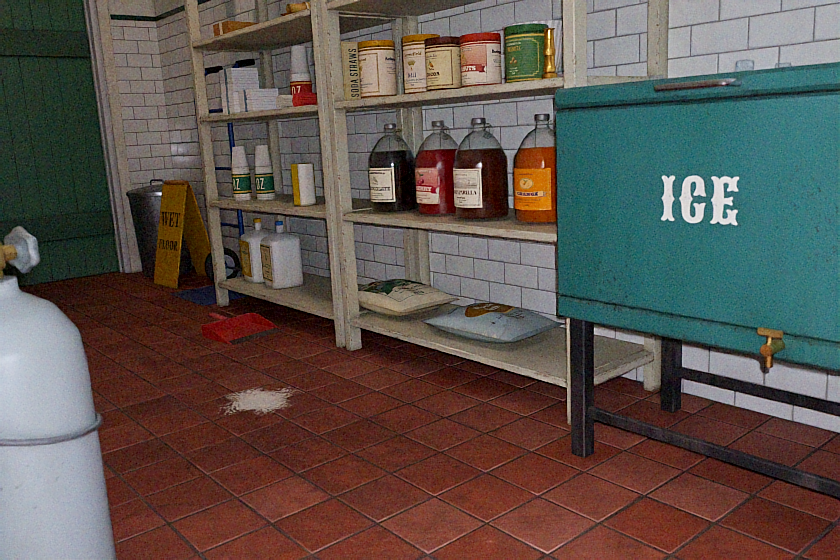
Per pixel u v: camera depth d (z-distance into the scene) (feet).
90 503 3.365
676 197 4.614
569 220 5.291
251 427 6.624
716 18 6.054
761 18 5.779
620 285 5.048
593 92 4.938
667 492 5.091
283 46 11.025
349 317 8.686
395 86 8.129
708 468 5.411
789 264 4.149
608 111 4.888
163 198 13.485
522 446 5.944
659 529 4.643
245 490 5.442
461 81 7.317
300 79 10.091
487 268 8.611
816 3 5.461
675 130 4.543
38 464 3.138
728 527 4.627
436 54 7.169
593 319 5.275
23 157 13.695
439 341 7.587
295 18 8.495
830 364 4.070
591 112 4.992
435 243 9.250
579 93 5.025
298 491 5.388
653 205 4.749
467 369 7.897
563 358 6.830
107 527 3.511
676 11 6.305
